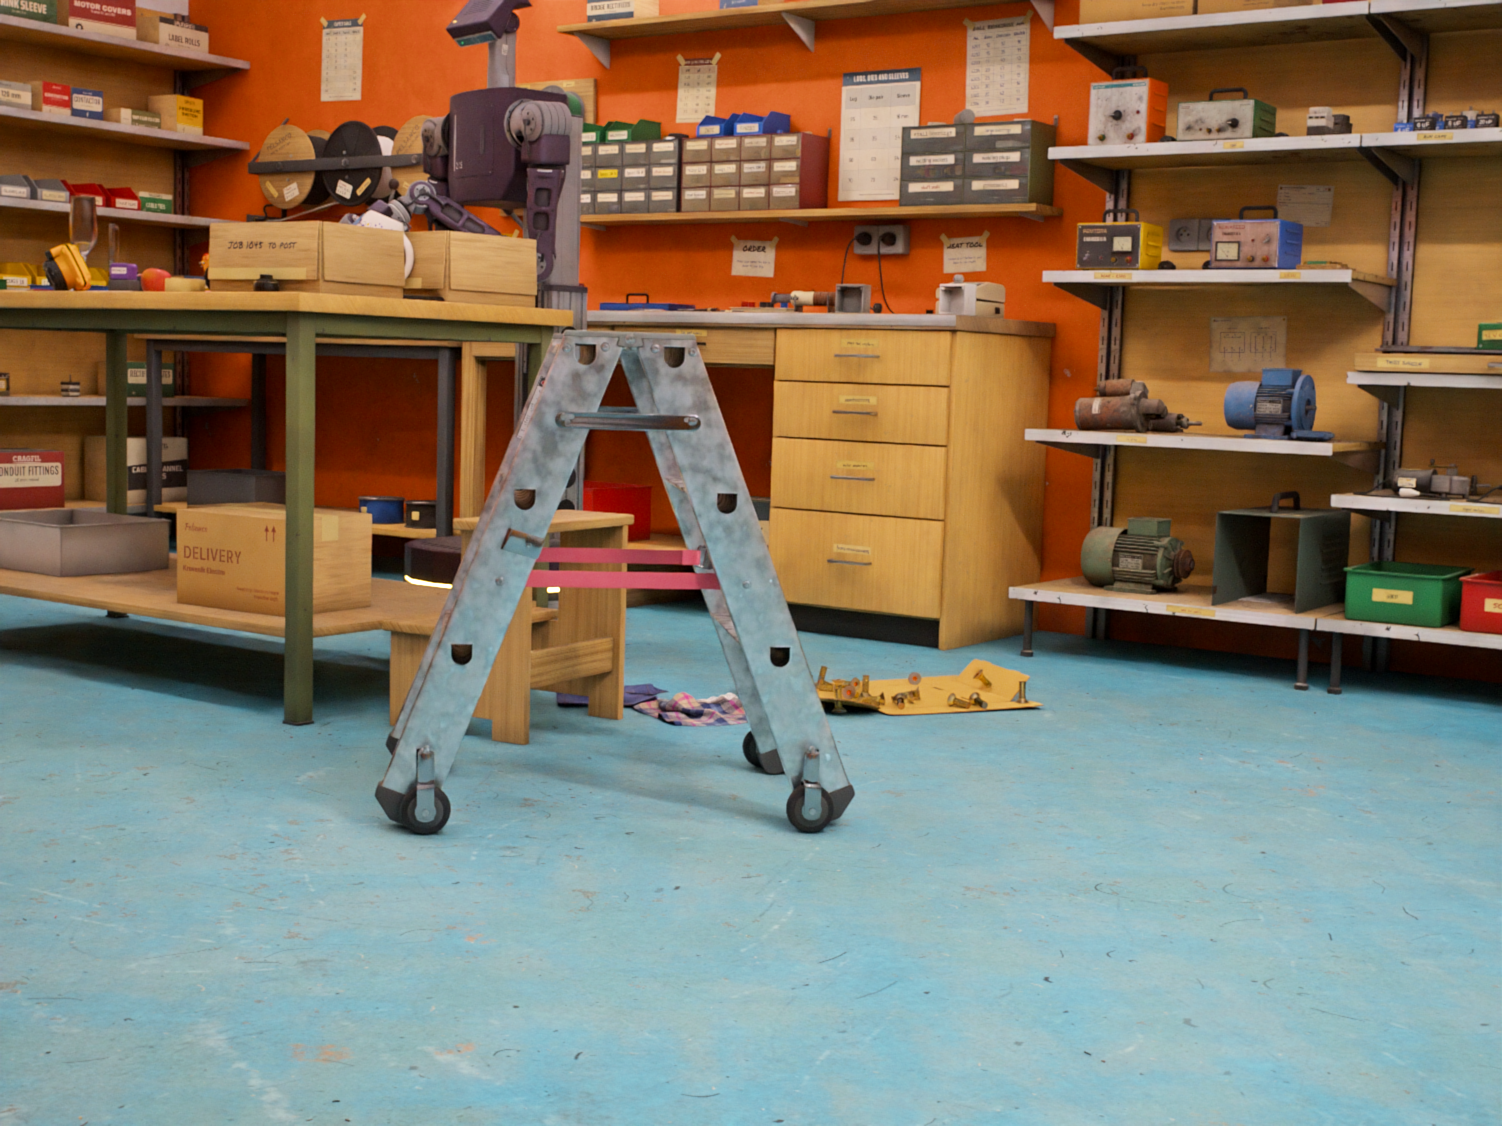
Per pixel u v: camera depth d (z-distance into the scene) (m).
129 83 7.208
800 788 2.984
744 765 3.491
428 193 4.519
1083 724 4.017
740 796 3.236
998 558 5.242
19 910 2.450
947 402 4.963
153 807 3.027
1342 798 3.371
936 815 3.142
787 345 5.227
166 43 6.998
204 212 7.445
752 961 2.335
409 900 2.551
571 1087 1.909
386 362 6.932
